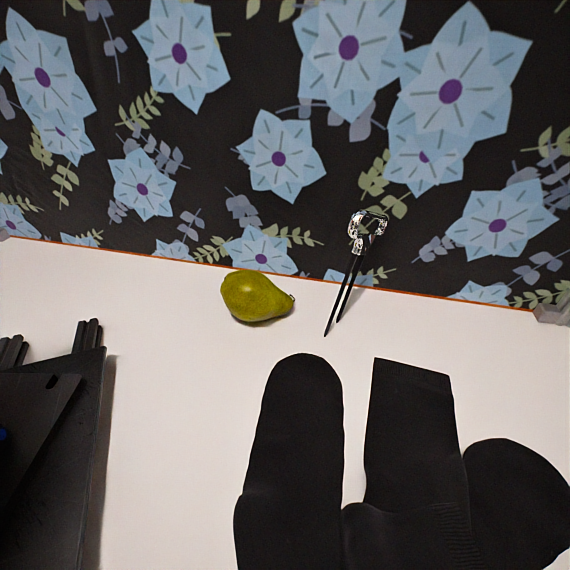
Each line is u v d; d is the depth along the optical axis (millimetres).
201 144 360
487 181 316
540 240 340
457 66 266
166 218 437
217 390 309
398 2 250
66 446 242
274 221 401
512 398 303
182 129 354
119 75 333
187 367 330
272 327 375
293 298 410
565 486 242
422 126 299
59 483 222
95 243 501
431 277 399
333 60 283
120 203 439
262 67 299
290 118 321
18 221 510
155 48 310
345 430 278
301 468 252
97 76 339
